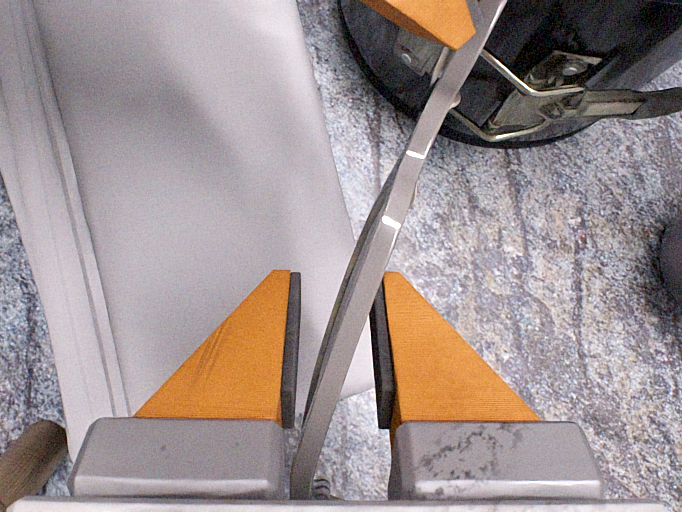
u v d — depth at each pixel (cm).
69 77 20.4
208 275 22.1
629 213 27.5
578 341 26.5
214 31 21.7
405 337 9.6
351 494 24.9
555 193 27.4
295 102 22.1
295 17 22.4
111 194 20.8
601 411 26.1
